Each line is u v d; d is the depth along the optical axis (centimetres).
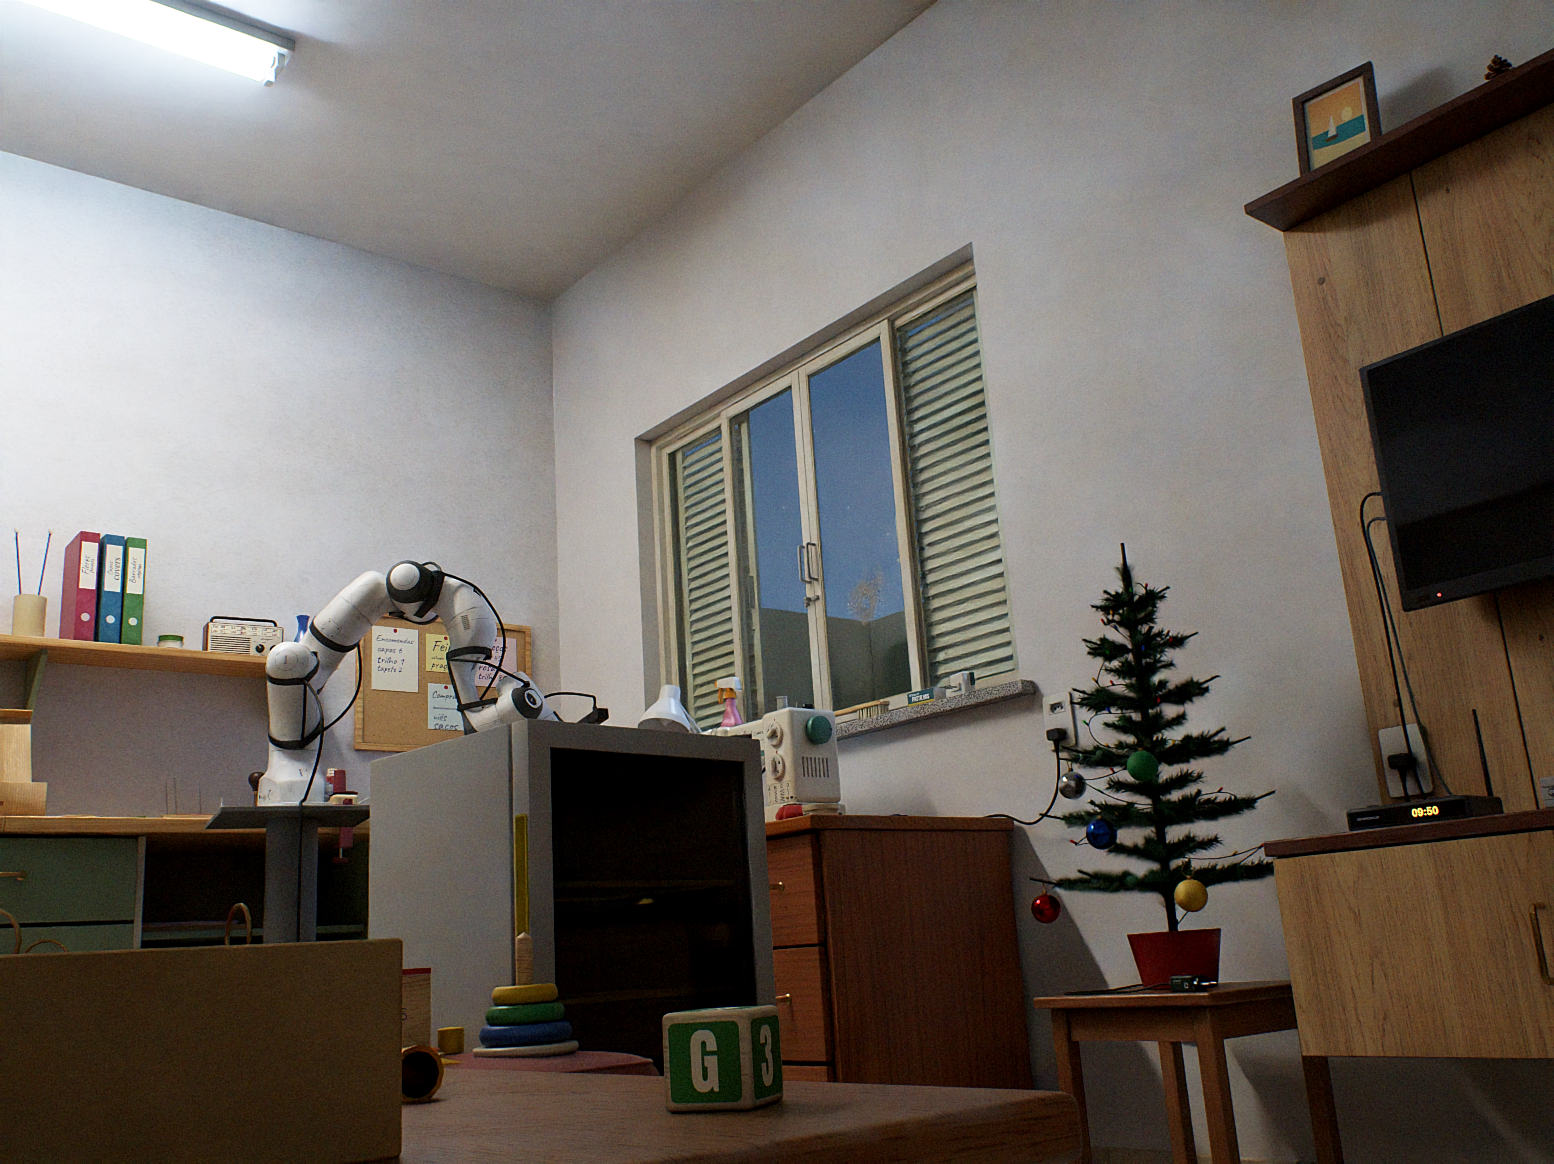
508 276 486.0
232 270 431.6
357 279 458.4
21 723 347.6
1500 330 223.5
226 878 385.3
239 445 419.6
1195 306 286.2
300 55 364.2
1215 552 275.8
